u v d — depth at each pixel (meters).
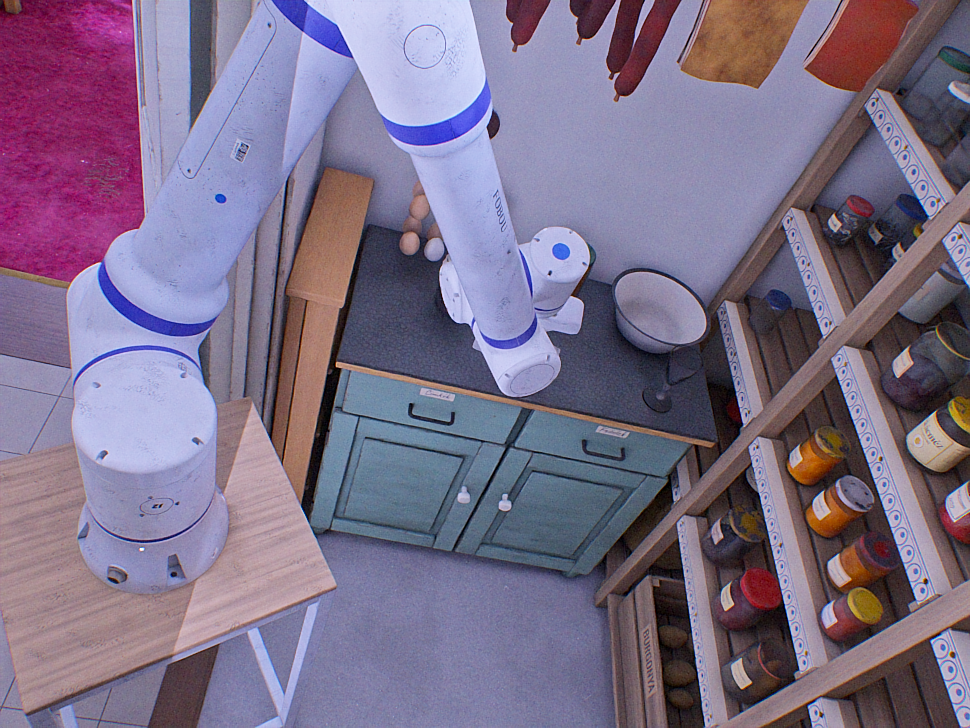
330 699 1.775
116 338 0.945
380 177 1.626
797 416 1.580
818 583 1.310
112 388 0.891
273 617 1.078
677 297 1.765
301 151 0.859
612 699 1.967
